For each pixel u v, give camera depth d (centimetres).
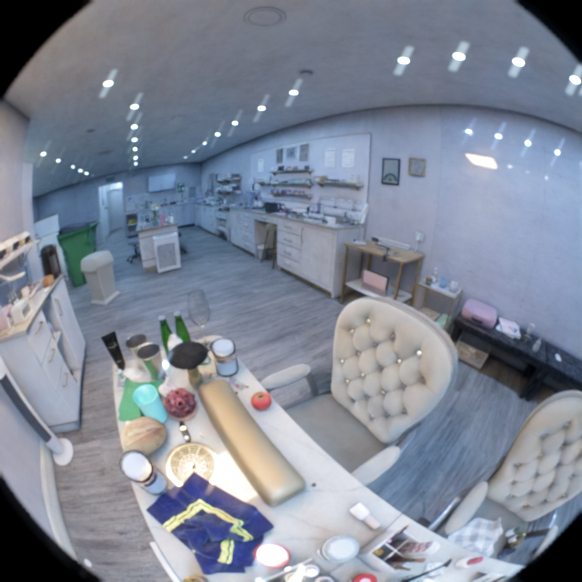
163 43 65.6
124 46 48.3
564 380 87.6
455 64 80.9
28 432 39.3
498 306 177.4
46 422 64.1
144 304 263.0
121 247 547.9
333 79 158.5
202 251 486.4
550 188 104.3
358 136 257.0
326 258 289.7
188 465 39.6
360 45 93.3
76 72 41.0
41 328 76.4
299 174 364.1
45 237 250.9
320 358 197.7
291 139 359.2
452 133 167.2
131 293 288.7
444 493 76.9
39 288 99.0
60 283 122.5
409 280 261.5
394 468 101.2
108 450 84.6
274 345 211.8
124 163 463.5
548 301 129.3
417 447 112.5
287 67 136.7
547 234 120.2
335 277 290.8
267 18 64.7
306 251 317.0
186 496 31.1
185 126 285.5
